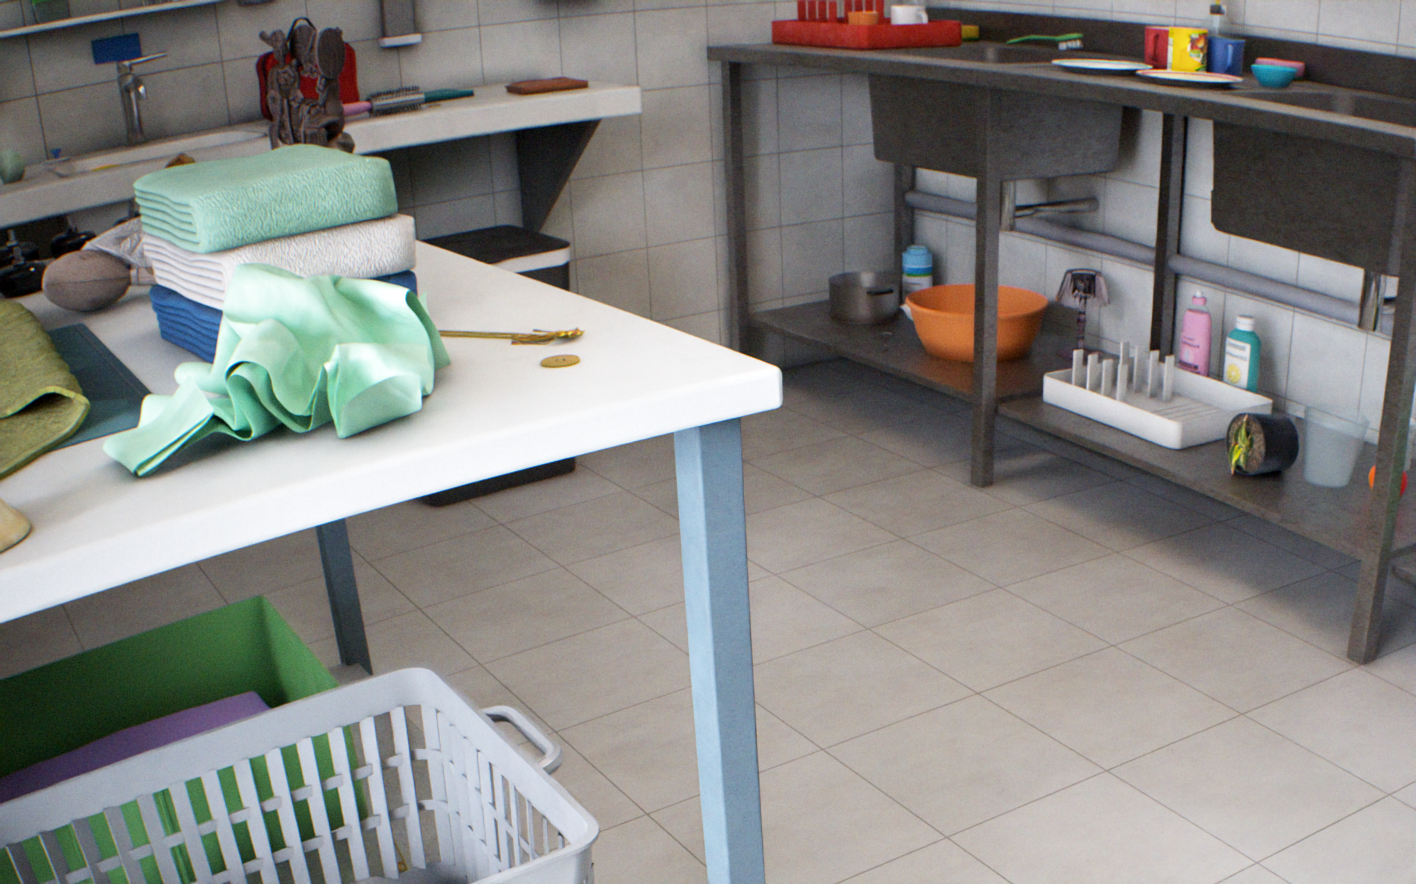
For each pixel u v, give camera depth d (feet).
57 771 5.492
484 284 4.048
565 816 4.115
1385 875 6.542
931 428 11.603
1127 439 9.526
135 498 2.659
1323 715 7.752
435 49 9.808
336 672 6.629
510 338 3.494
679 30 10.849
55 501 2.680
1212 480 8.909
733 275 12.056
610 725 7.652
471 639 8.522
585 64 10.552
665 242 11.755
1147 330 11.155
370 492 2.770
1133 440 9.512
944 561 9.372
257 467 2.765
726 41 11.131
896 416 11.863
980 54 10.600
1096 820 6.905
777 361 12.989
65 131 8.542
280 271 2.981
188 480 2.727
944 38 10.572
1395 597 9.035
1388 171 7.073
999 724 7.641
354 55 8.946
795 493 10.392
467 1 9.754
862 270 13.037
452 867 5.111
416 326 3.051
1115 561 9.397
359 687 4.691
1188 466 9.112
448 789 4.891
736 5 11.011
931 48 10.341
